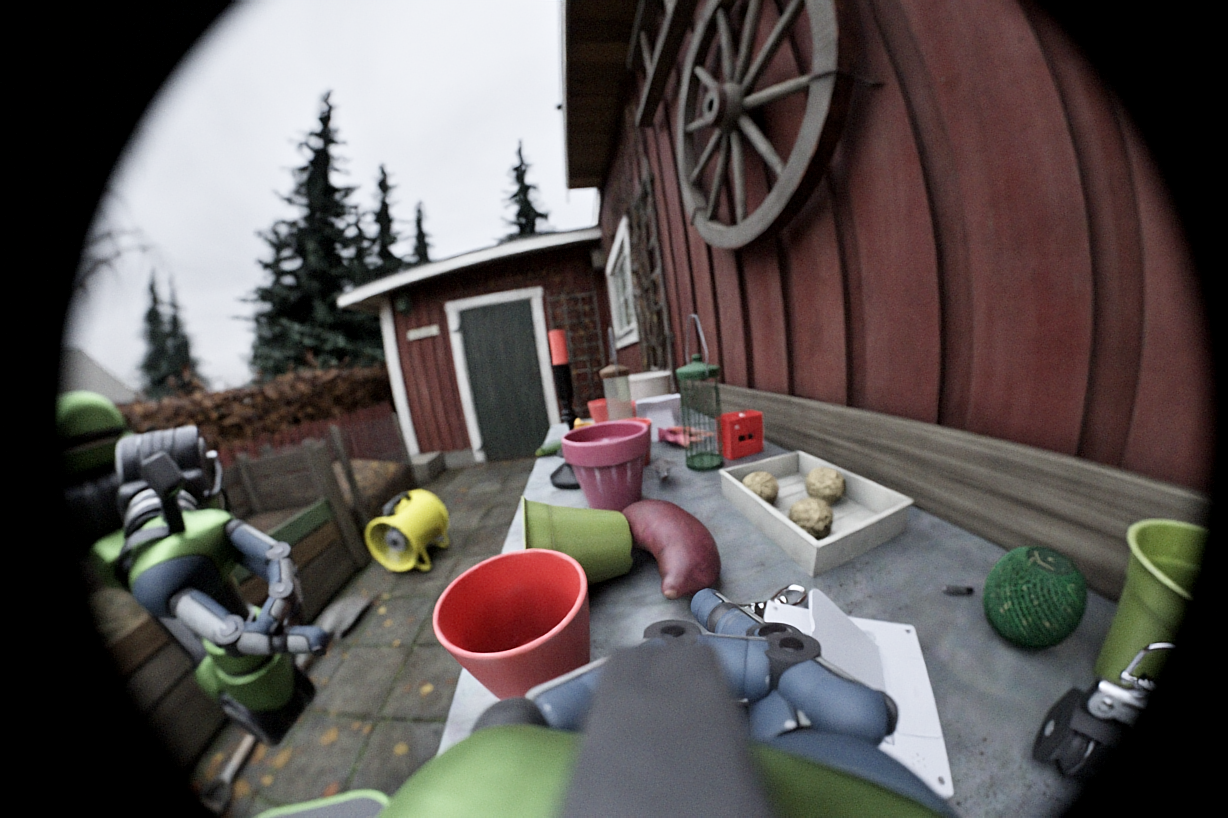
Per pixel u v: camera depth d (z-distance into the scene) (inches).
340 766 17.05
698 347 43.28
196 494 4.64
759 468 18.76
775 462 18.96
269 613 3.90
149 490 3.24
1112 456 4.58
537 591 8.91
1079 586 3.41
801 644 2.42
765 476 15.69
